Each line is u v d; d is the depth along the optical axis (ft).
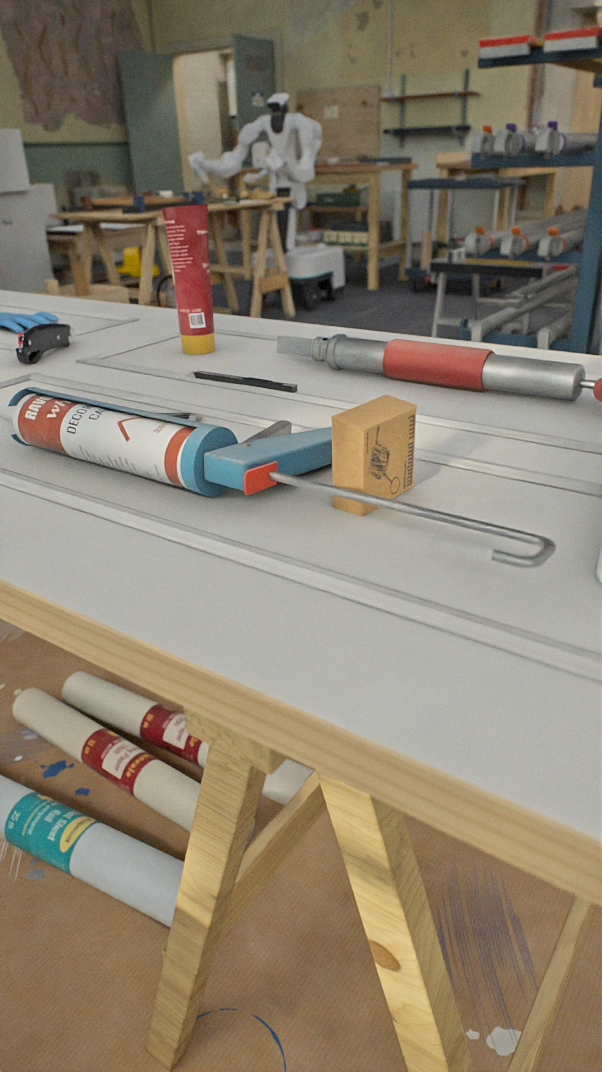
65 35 24.114
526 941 3.408
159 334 3.714
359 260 24.614
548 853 0.994
